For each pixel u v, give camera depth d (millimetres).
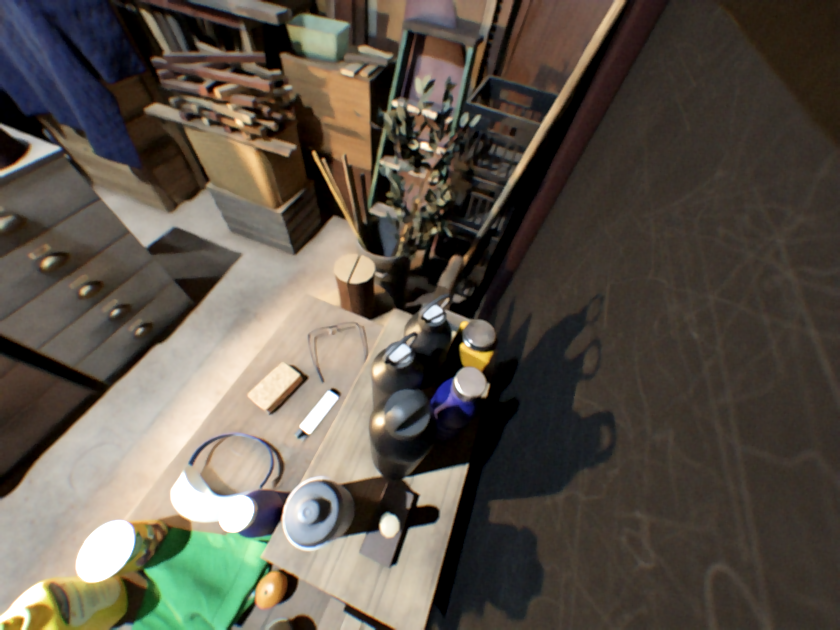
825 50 209
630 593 192
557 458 350
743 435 164
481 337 504
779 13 273
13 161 950
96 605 468
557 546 284
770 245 193
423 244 1513
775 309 174
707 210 265
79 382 1474
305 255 2107
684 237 282
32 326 1128
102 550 482
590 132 889
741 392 174
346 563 458
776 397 155
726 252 226
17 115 1906
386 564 445
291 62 1595
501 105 1696
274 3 1571
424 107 991
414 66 1662
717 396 188
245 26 1479
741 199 232
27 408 1208
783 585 125
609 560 219
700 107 346
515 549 360
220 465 648
